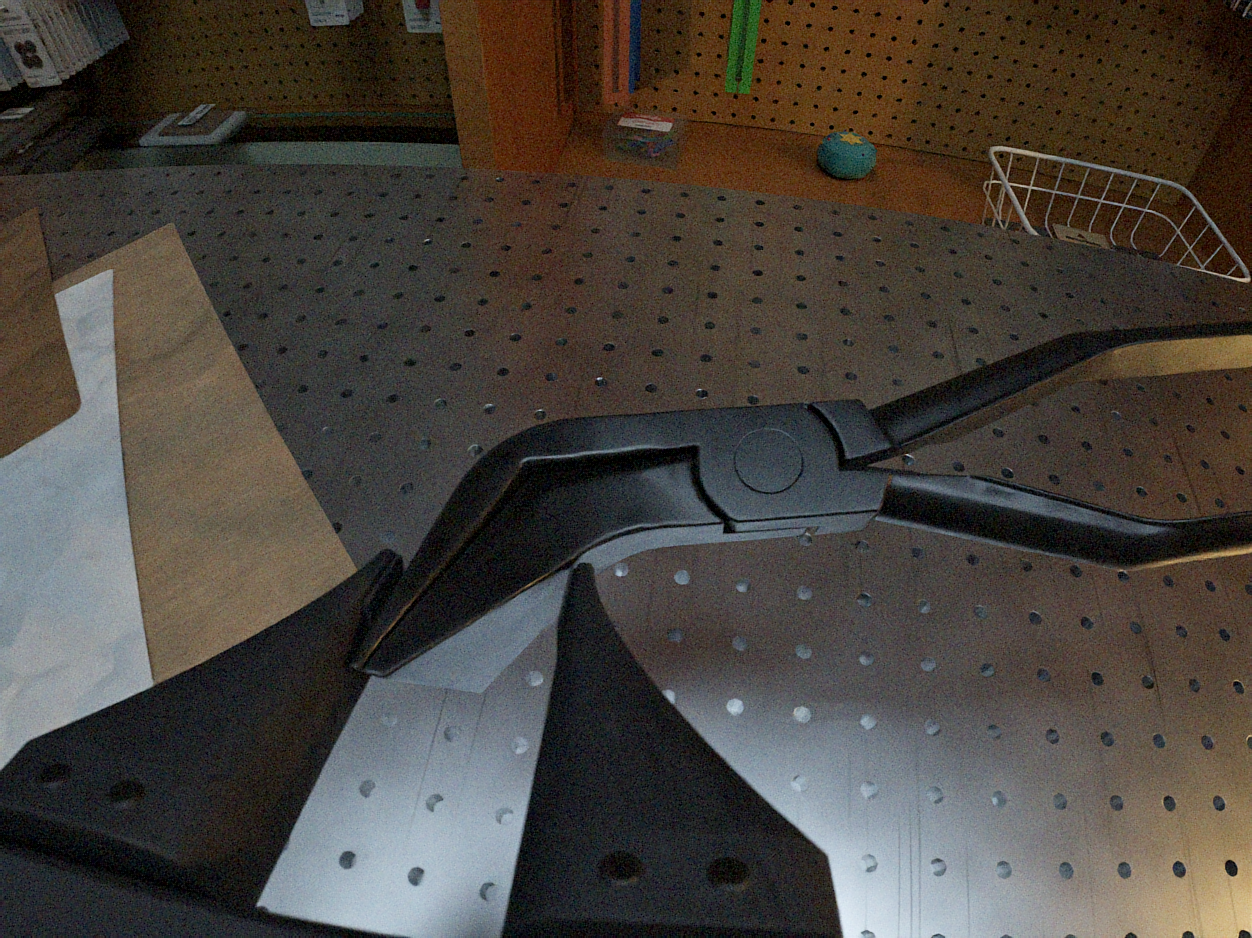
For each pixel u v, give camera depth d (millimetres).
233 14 802
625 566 291
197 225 436
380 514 302
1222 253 726
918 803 233
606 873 71
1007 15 691
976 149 833
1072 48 701
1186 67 679
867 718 257
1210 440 338
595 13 775
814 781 238
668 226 431
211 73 876
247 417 331
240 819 80
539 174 466
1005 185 658
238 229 431
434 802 240
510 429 331
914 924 209
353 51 841
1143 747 242
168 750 82
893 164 827
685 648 268
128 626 260
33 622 259
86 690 243
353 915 208
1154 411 349
